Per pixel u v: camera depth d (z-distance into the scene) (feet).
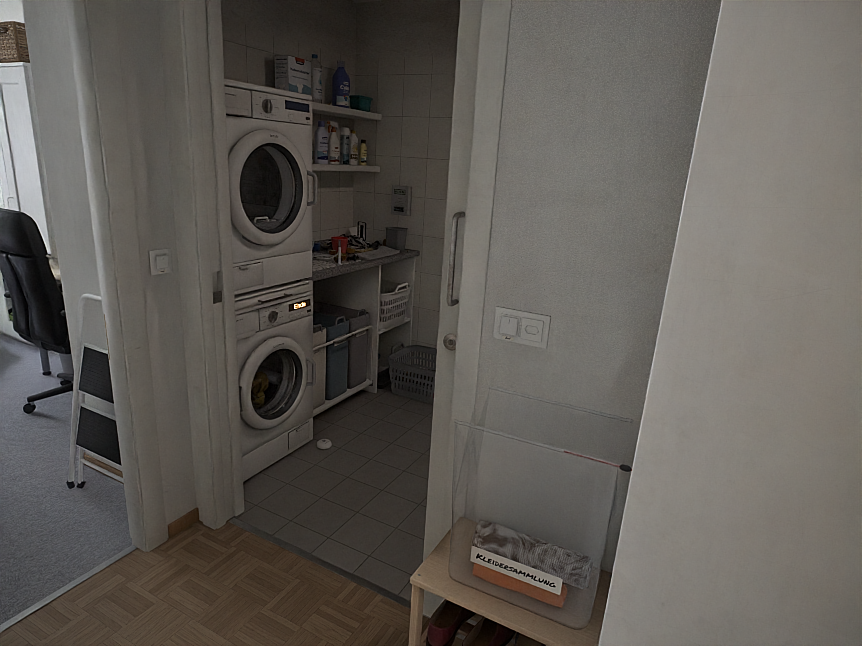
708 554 2.317
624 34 3.739
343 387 10.963
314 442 9.714
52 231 11.597
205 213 6.228
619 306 4.177
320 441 9.556
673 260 2.116
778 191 1.906
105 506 7.681
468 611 5.029
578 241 4.210
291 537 7.291
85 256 7.350
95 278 7.359
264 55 9.707
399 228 12.027
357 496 8.253
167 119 6.013
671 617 2.463
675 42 3.610
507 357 4.726
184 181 6.061
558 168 4.154
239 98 6.902
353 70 11.915
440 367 5.274
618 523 4.595
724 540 2.272
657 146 3.802
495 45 4.128
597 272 4.196
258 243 7.559
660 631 2.505
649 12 3.640
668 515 2.360
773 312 1.998
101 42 5.241
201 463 7.134
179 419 6.944
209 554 6.898
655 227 3.929
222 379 6.980
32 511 7.487
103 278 5.933
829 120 1.795
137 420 6.371
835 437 1.997
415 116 11.546
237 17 9.066
